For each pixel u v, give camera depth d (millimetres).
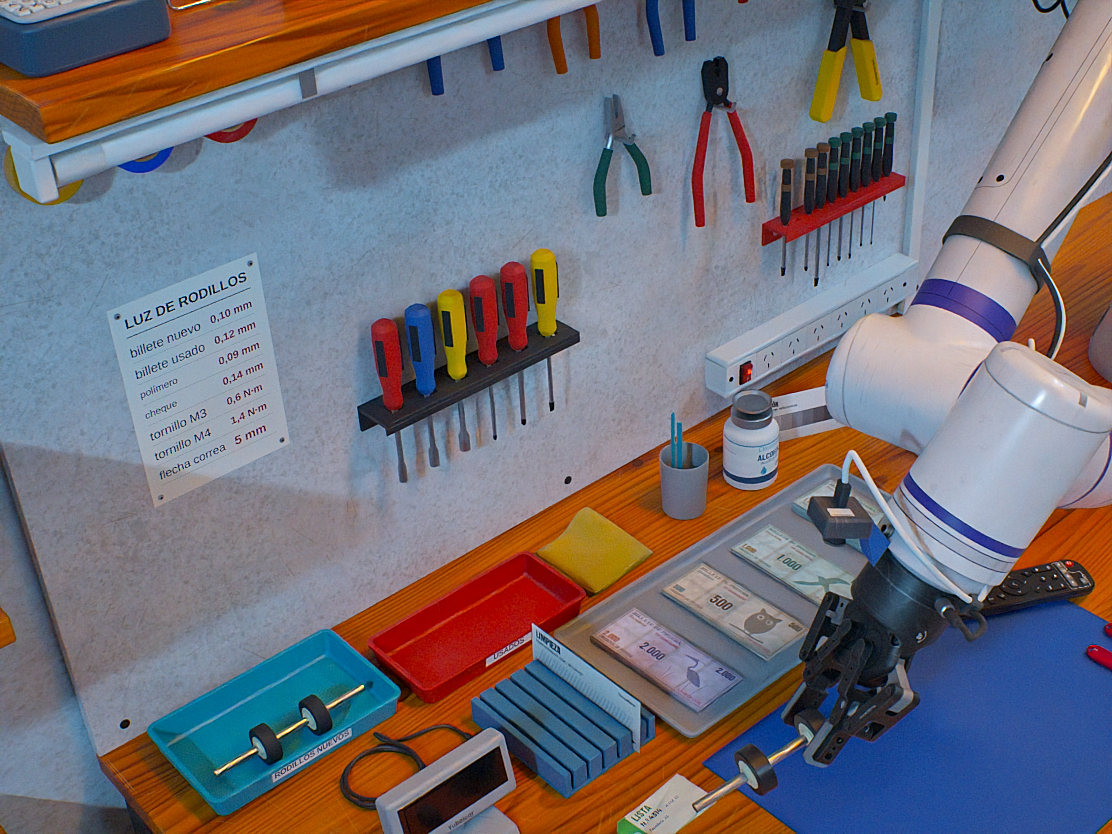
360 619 1622
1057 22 2079
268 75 971
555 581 1628
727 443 1759
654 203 1678
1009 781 1382
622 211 1649
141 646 1447
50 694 1422
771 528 1702
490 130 1477
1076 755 1403
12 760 1423
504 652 1545
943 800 1368
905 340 1224
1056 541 1669
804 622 1579
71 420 1295
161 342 1322
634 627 1575
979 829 1337
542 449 1720
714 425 1895
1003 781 1382
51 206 1203
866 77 1790
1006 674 1498
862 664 1114
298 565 1541
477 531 1703
